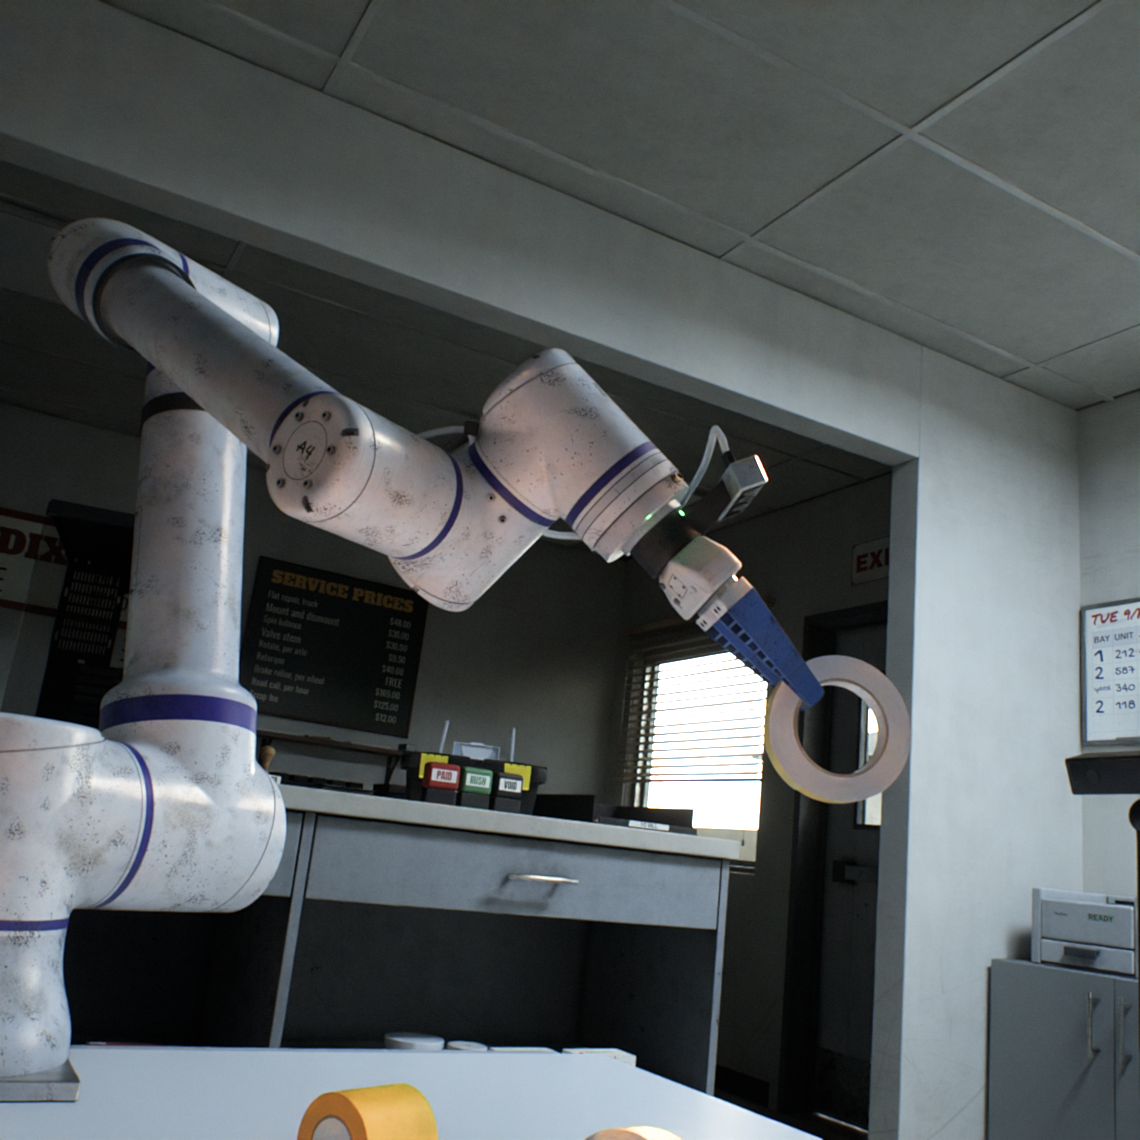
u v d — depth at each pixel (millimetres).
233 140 2553
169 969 2291
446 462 891
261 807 1117
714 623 928
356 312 3822
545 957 2714
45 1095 861
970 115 2535
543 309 2902
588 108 2656
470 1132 917
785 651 886
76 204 3323
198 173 2497
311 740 5312
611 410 915
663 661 6240
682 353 3110
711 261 3223
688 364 3114
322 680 5582
